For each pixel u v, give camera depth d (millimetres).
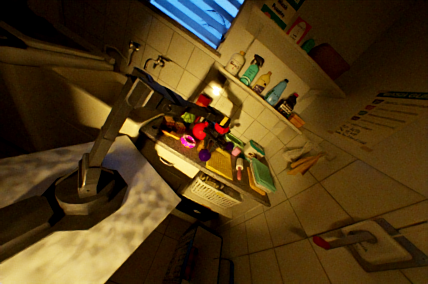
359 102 546
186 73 903
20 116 541
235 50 783
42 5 710
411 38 471
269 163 930
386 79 486
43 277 192
